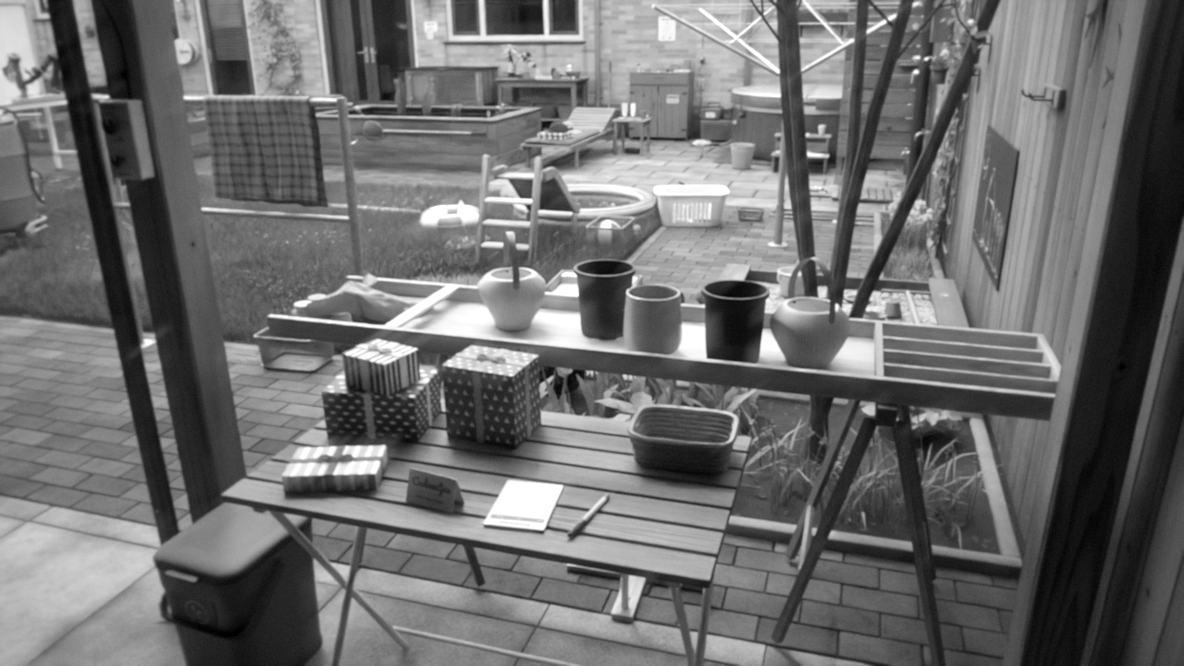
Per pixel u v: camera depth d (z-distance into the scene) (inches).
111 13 74.47
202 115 450.15
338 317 90.69
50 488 116.83
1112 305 58.68
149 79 76.28
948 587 95.09
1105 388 60.63
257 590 76.04
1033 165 116.20
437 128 364.57
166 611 78.14
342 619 72.60
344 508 58.88
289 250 234.61
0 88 353.85
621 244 236.32
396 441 68.34
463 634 88.47
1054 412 65.90
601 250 227.61
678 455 62.72
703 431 67.30
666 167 372.39
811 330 77.54
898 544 100.32
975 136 177.80
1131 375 59.82
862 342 87.23
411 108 418.24
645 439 62.60
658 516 57.70
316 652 85.74
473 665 84.14
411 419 67.62
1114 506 63.20
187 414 87.76
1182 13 51.95
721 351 80.76
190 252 83.17
